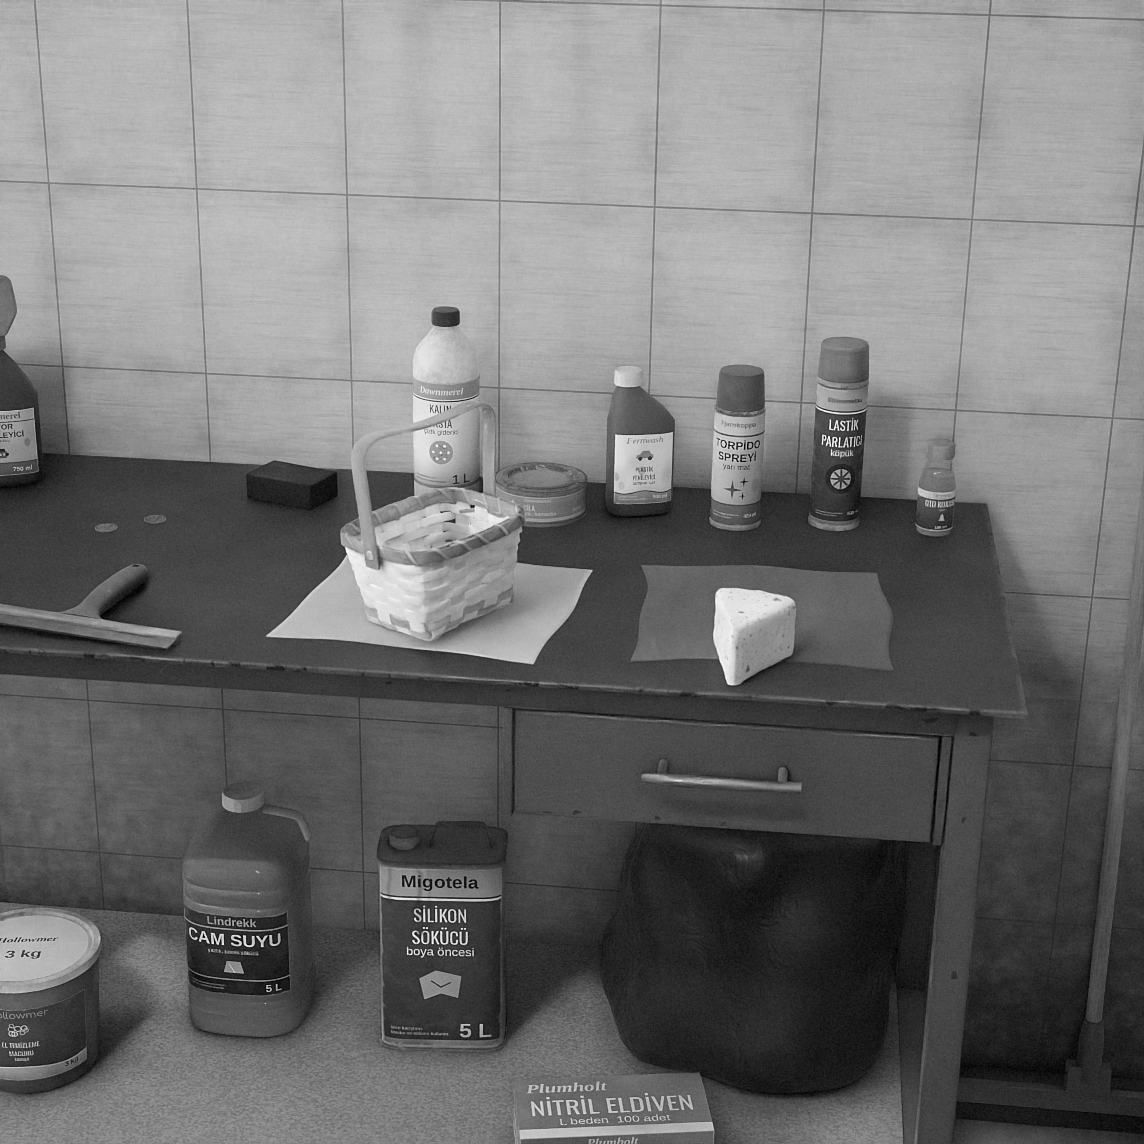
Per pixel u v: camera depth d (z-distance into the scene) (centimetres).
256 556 253.3
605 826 301.2
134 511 267.4
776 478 279.1
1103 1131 294.1
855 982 264.6
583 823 301.4
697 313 272.3
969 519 269.4
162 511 267.5
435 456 266.5
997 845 294.8
